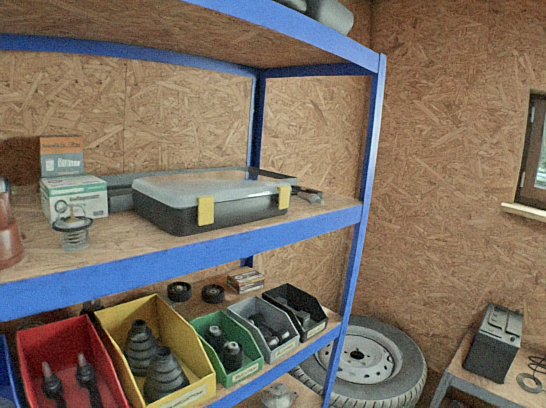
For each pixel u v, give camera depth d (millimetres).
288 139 1183
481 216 1184
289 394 939
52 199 435
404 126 1388
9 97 534
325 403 943
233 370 628
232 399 589
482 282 1200
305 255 1439
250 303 819
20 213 478
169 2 423
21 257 321
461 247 1259
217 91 916
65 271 318
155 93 782
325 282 1631
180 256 430
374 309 1614
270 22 442
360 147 1571
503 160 1092
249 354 680
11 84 530
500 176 1109
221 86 921
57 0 369
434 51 1225
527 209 1020
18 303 282
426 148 1327
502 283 1135
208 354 620
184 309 855
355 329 1495
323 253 1546
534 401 770
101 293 355
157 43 687
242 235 506
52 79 592
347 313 861
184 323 605
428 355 1404
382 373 1200
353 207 741
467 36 1108
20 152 580
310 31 506
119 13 460
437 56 1220
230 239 489
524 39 943
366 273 1631
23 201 548
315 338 780
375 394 1041
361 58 632
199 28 565
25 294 287
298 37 490
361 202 786
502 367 873
